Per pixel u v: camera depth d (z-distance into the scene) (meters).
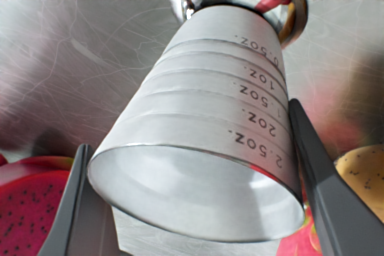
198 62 0.130
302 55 0.180
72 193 0.137
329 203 0.115
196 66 0.129
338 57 0.176
